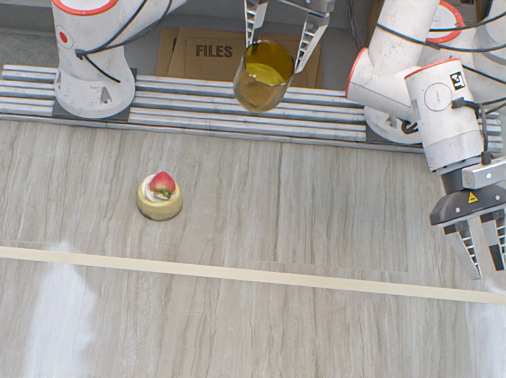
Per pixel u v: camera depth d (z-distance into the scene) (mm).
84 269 1593
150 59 2872
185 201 1682
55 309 1548
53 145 1742
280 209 1681
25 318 1536
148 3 1645
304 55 1329
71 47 1625
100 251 1615
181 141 1760
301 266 1615
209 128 1752
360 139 1748
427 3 1357
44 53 3105
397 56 1385
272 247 1634
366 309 1572
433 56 1582
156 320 1544
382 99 1412
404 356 1525
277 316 1557
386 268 1620
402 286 1600
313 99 1791
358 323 1556
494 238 1344
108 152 1738
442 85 1282
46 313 1543
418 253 1640
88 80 1678
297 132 1745
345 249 1638
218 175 1719
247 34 1356
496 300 1592
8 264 1593
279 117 1775
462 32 1577
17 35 3146
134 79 1791
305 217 1673
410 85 1308
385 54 1388
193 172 1720
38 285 1572
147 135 1765
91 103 1708
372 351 1528
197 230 1648
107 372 1488
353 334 1544
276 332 1540
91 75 1669
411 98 1317
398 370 1511
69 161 1723
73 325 1532
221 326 1542
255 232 1651
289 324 1550
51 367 1488
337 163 1746
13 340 1512
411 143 1729
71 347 1510
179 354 1511
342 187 1715
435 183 1729
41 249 1612
